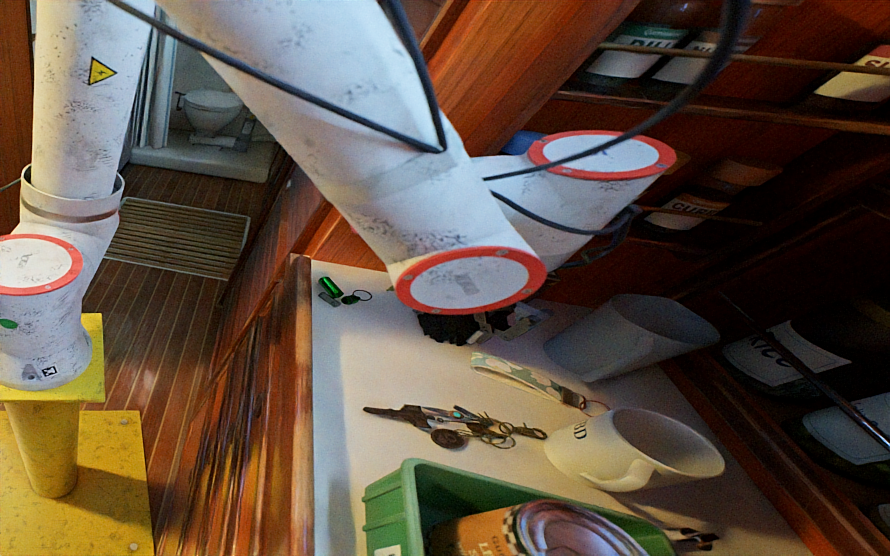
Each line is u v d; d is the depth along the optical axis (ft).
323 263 2.247
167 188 8.510
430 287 0.997
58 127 1.315
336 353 1.767
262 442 1.633
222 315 5.168
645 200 1.623
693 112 1.236
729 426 1.486
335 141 0.789
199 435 3.323
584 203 1.078
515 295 0.965
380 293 2.079
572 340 1.891
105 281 6.218
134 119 7.235
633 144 1.063
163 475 4.064
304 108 0.754
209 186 8.660
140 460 4.126
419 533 1.007
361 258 2.176
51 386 1.785
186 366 5.084
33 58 3.746
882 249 1.552
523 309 1.493
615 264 1.856
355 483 1.350
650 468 1.187
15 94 3.743
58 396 1.773
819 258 1.629
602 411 1.606
